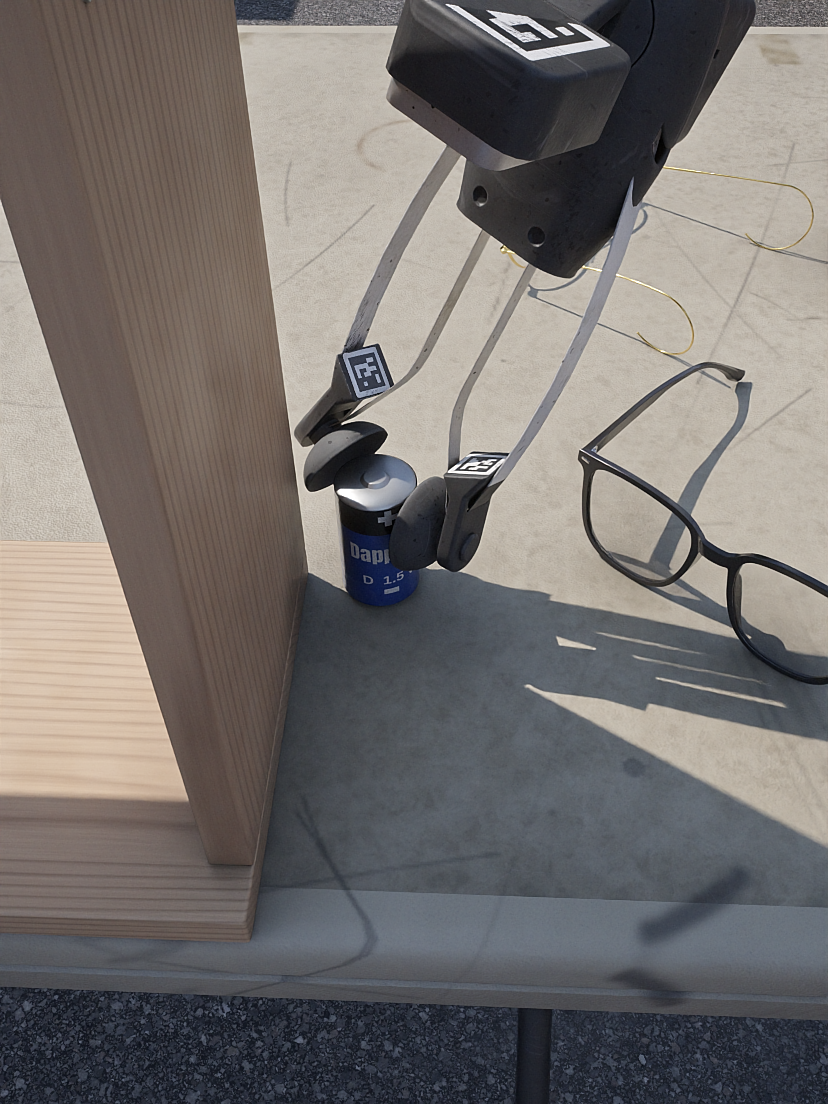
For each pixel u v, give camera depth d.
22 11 0.179
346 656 0.465
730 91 0.809
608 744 0.433
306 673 0.459
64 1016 1.102
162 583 0.279
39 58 0.185
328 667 0.461
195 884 0.379
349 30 0.892
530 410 0.570
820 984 0.380
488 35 0.284
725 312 0.625
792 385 0.580
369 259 0.667
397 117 0.790
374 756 0.432
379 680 0.456
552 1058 1.068
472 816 0.413
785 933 0.381
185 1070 1.066
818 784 0.420
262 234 0.372
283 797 0.420
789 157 0.742
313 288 0.647
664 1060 1.065
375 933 0.384
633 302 0.633
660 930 0.382
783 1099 1.040
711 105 0.794
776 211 0.696
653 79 0.337
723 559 0.445
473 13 0.291
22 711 0.429
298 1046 1.079
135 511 0.261
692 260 0.661
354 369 0.440
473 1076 1.058
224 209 0.315
